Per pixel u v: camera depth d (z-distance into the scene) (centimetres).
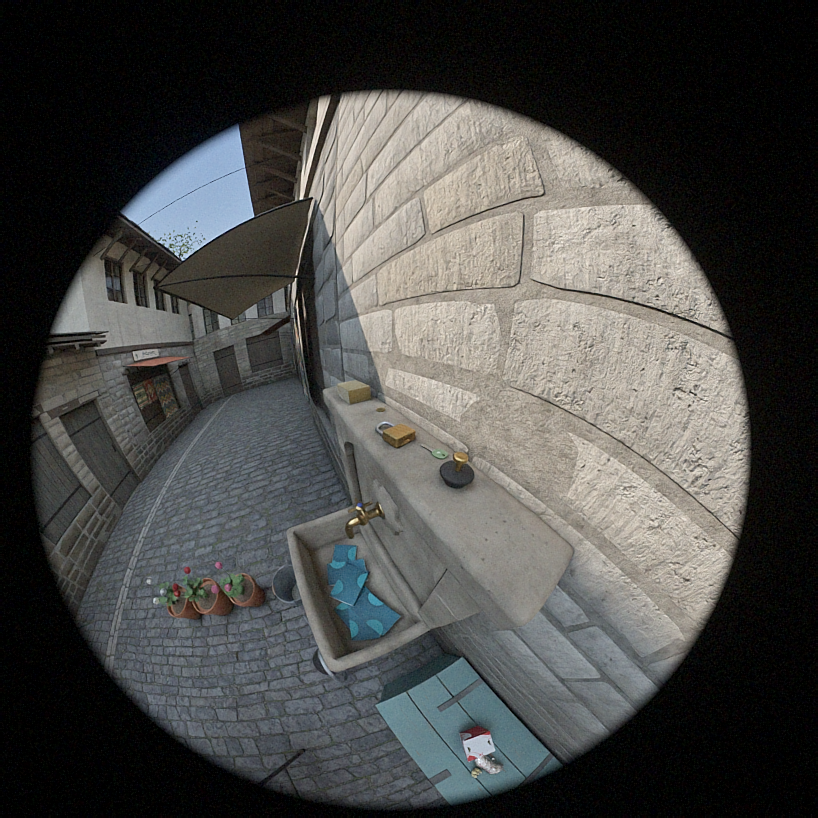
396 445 31.2
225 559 119.5
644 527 6.2
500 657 27.8
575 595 12.9
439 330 25.1
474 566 15.1
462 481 22.3
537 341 13.5
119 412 125.8
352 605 66.7
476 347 20.9
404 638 44.8
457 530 18.5
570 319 9.4
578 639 10.1
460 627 46.6
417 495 23.2
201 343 472.7
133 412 170.2
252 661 54.5
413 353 33.0
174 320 288.3
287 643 74.1
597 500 11.5
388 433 31.9
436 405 32.3
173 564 92.8
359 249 33.5
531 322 13.1
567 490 14.9
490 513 19.9
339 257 45.6
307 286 153.9
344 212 30.6
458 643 52.1
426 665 63.1
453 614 26.9
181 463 243.8
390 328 36.4
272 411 424.4
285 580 105.7
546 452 16.8
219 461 250.7
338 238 40.8
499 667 28.0
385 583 81.3
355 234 31.7
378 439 34.1
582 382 10.9
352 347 60.1
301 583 61.2
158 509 143.4
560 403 13.7
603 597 8.9
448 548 17.9
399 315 32.1
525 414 18.1
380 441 33.6
